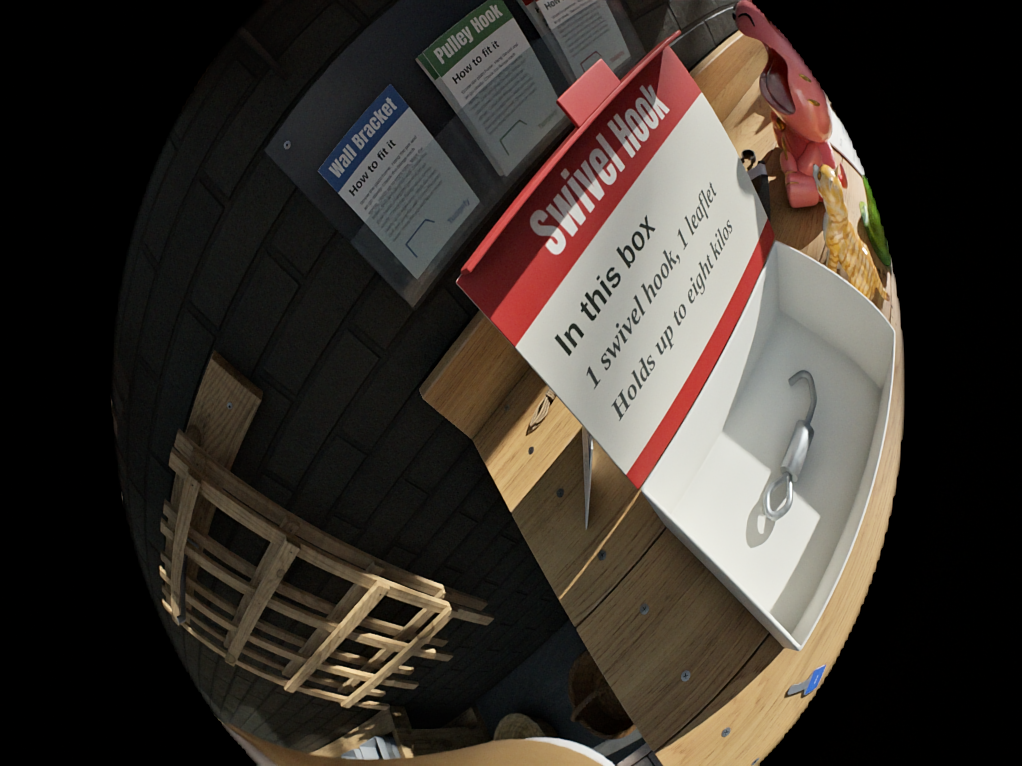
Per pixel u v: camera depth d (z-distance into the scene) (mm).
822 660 132
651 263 218
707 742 179
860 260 192
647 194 210
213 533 386
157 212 193
